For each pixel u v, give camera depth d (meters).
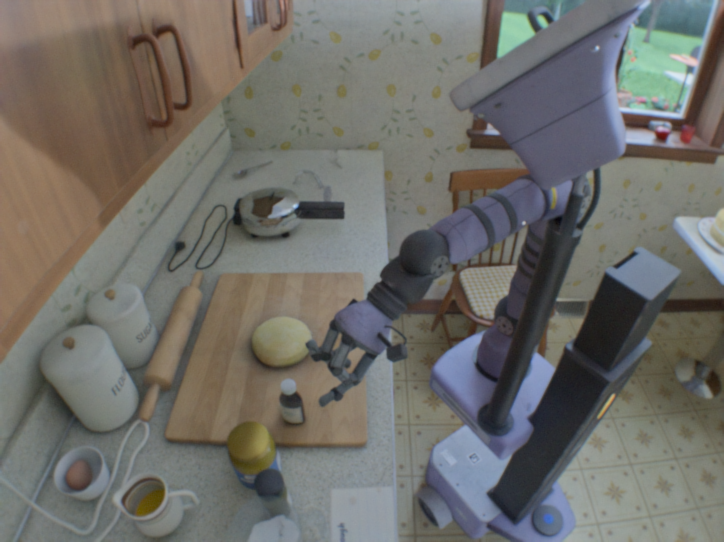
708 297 2.178
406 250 0.603
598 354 0.761
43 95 0.302
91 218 0.381
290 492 0.645
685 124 1.742
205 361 0.834
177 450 0.696
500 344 1.023
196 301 0.942
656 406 1.744
